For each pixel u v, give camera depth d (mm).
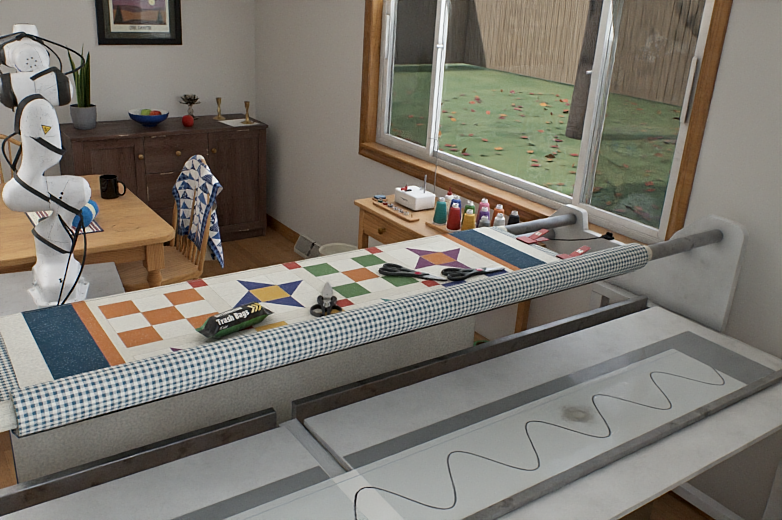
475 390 1879
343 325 1488
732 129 2344
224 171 4803
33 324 1656
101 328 1658
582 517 1453
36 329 1635
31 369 1479
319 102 4479
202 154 4668
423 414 1762
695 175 2478
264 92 5080
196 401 2077
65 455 1894
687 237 2178
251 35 5045
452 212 3076
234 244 4975
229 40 4968
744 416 1839
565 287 1868
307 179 4771
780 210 2260
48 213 3047
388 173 3991
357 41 4027
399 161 3874
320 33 4335
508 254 2265
